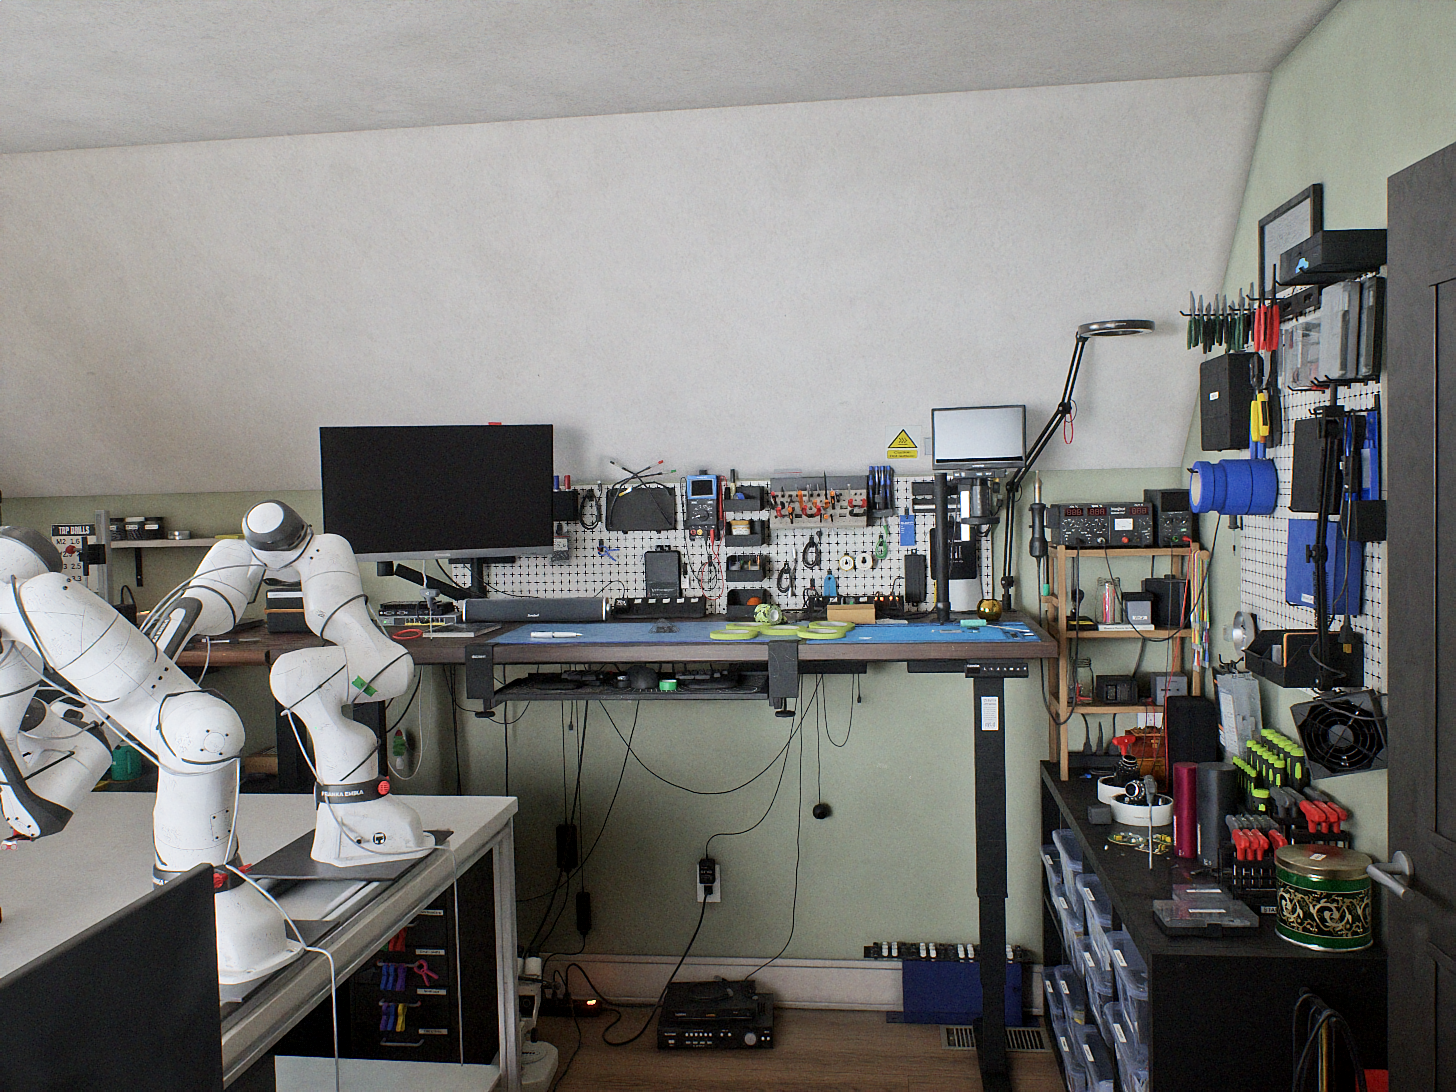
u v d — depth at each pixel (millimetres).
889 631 3115
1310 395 2399
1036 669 3608
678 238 3079
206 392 3585
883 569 3628
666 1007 3508
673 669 3631
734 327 3273
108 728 2238
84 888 2285
